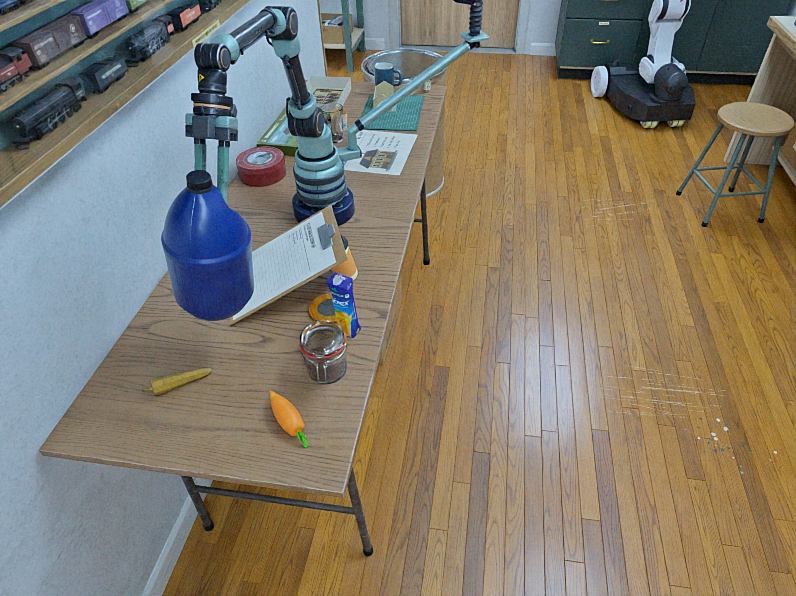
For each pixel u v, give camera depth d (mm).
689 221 2859
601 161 3318
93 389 1186
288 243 1410
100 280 1239
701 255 2658
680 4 3352
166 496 1602
